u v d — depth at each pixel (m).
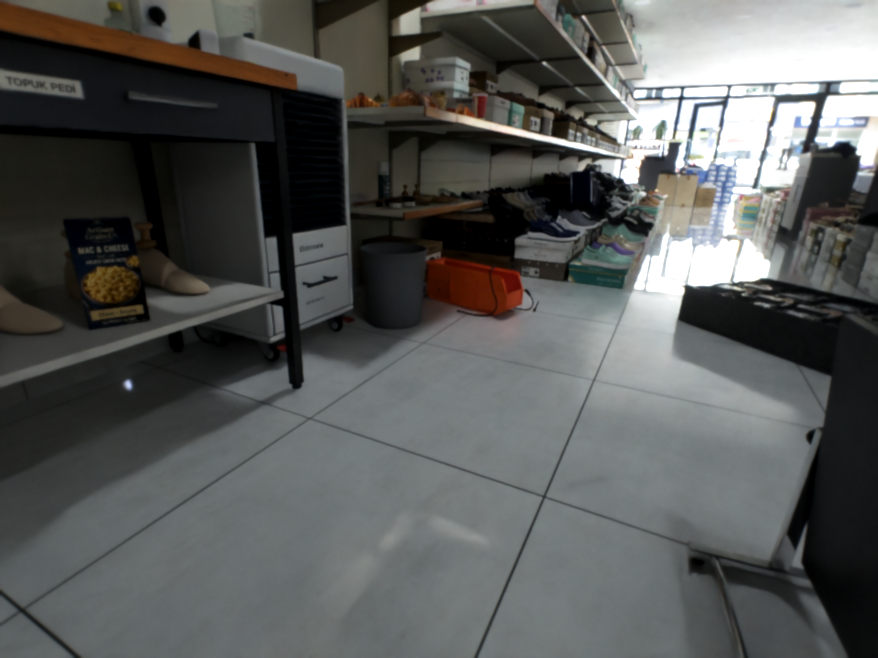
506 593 0.705
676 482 0.967
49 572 0.716
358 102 1.695
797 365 1.579
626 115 6.865
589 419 1.198
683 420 1.207
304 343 1.631
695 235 4.639
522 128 2.483
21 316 0.874
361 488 0.920
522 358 1.562
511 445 1.076
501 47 3.096
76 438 1.051
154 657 0.600
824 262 3.432
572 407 1.255
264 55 1.194
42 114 0.684
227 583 0.707
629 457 1.046
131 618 0.649
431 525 0.832
